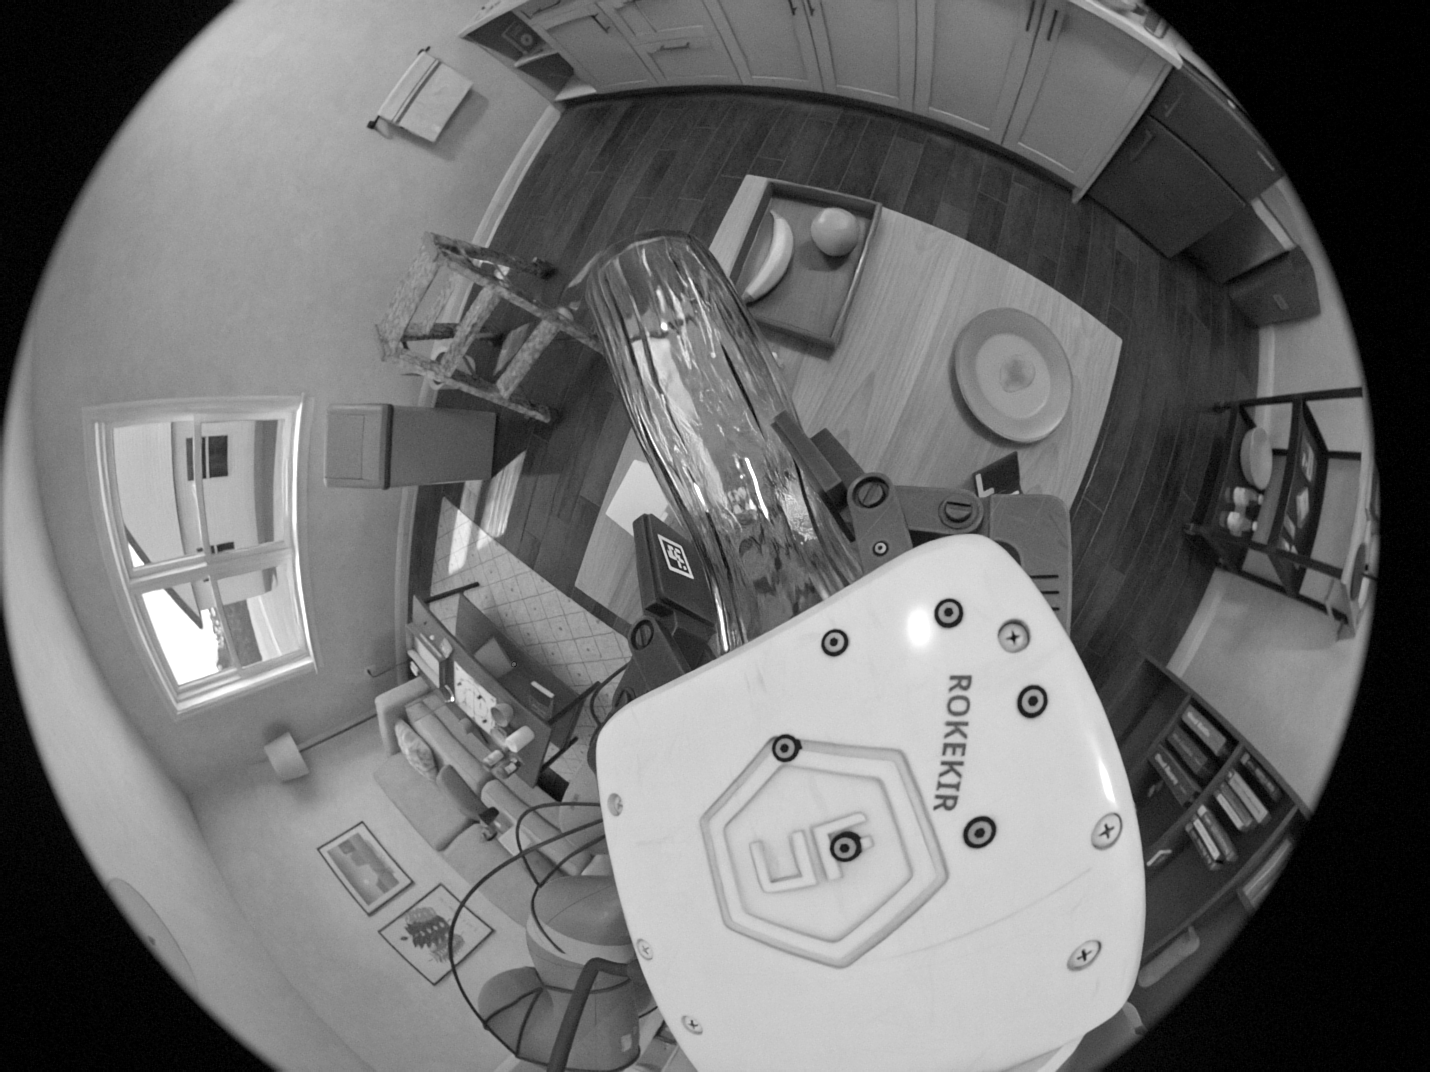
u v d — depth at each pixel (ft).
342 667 6.580
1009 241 2.713
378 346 3.164
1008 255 2.769
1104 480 2.716
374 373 5.080
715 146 3.822
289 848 3.119
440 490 6.737
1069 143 1.353
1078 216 2.130
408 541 7.442
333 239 3.101
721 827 0.171
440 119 2.974
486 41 2.330
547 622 5.955
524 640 6.266
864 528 0.269
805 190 1.450
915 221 1.351
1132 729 2.373
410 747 5.924
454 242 3.072
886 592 0.191
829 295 1.591
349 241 3.356
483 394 4.256
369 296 4.235
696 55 2.704
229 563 3.560
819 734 0.172
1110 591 2.768
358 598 6.608
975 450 1.454
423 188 3.809
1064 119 1.111
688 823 0.183
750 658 0.223
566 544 5.573
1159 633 2.370
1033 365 1.249
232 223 1.489
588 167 4.593
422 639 5.187
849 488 0.295
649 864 0.181
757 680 0.211
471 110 3.344
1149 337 2.057
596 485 5.223
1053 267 2.536
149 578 1.896
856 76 2.283
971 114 1.959
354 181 2.758
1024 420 1.311
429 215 4.247
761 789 0.175
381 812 5.526
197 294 1.556
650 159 4.199
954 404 1.464
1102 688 2.812
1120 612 2.699
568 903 0.868
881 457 1.638
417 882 4.514
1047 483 1.317
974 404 1.374
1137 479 2.480
